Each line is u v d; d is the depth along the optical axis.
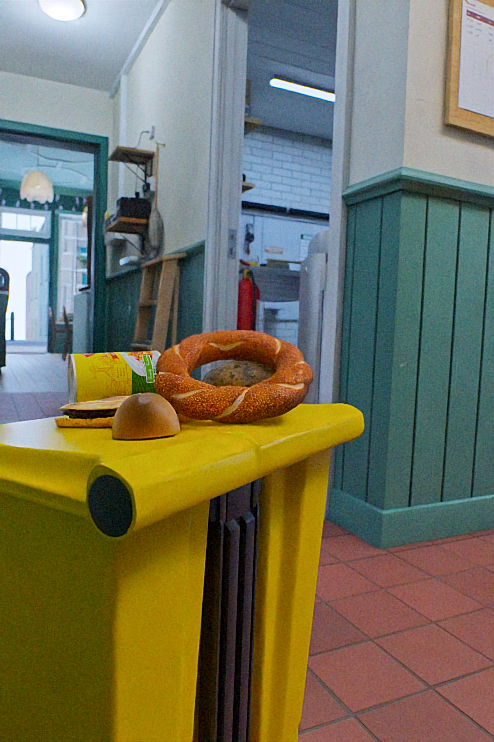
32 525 0.400
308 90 4.298
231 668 0.532
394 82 1.412
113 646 0.372
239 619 0.547
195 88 2.772
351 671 0.908
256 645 0.603
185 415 0.496
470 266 1.518
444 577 1.285
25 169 9.383
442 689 0.865
